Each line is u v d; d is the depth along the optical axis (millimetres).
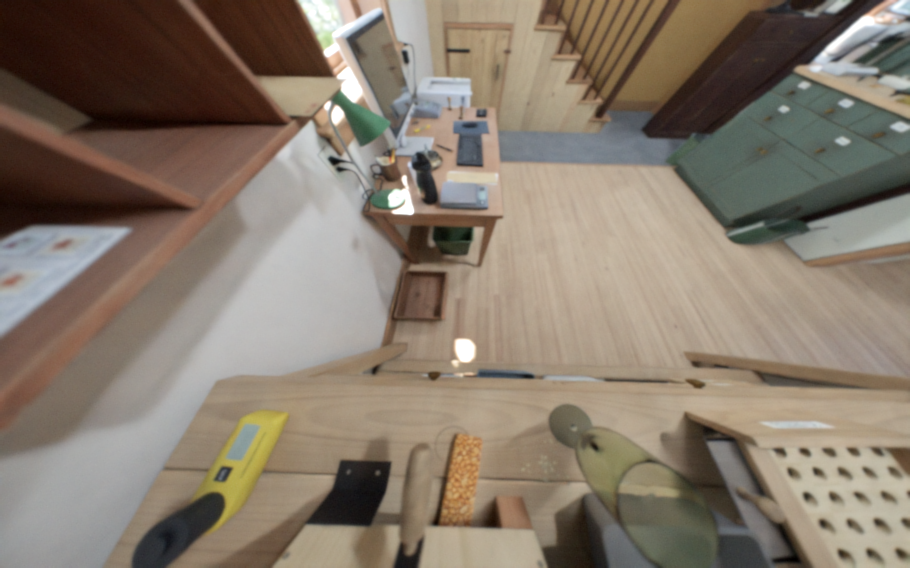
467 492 250
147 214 142
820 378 700
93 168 106
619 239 1577
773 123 1365
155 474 278
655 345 1158
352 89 677
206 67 166
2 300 106
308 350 542
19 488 191
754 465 233
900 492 224
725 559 226
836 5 1443
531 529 216
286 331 472
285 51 252
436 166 845
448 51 1759
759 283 1383
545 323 1217
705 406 311
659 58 2280
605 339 1172
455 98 1214
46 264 118
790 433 243
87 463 226
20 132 87
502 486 262
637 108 2791
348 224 694
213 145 191
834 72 1171
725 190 1609
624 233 1611
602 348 1145
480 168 889
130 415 254
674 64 2328
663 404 312
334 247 627
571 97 2104
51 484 206
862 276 1424
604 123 2361
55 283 112
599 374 860
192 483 260
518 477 267
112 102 196
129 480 256
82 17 140
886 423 303
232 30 235
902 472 232
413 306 1252
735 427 257
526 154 2204
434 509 251
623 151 2263
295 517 246
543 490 261
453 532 210
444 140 1012
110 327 236
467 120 1131
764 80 1842
